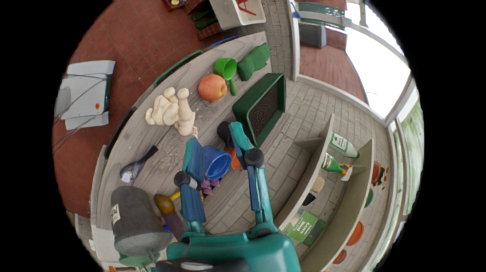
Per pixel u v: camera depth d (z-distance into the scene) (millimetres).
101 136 401
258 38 315
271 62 917
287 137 646
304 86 846
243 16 496
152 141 232
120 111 522
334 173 433
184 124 245
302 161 541
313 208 390
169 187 341
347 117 550
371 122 422
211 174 396
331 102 665
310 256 217
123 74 400
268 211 53
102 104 270
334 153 486
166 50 589
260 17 475
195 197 76
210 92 237
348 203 265
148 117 171
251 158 72
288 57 742
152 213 194
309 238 240
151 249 102
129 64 398
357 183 273
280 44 668
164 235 152
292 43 588
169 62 686
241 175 573
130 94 546
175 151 309
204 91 236
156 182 284
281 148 623
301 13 286
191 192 74
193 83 253
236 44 272
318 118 638
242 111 379
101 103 260
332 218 311
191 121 263
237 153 80
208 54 233
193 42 721
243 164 86
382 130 328
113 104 436
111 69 245
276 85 515
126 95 516
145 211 173
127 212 122
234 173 591
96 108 231
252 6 389
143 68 527
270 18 467
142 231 106
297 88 854
